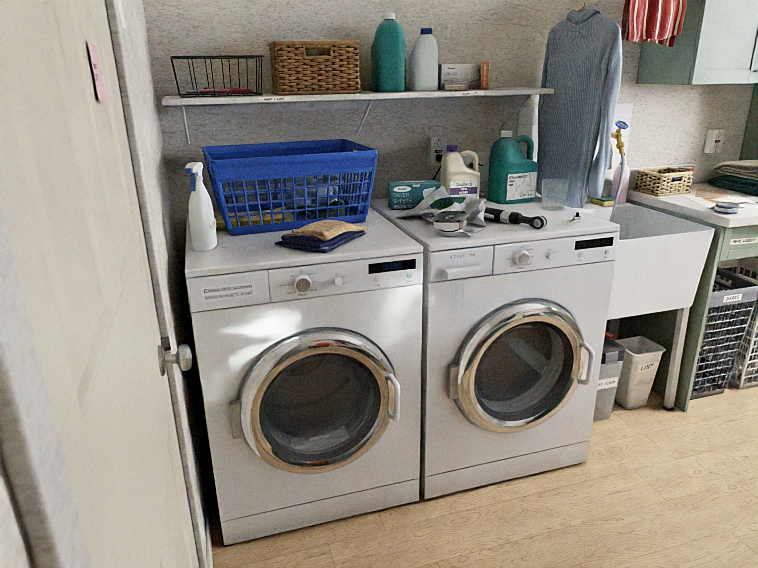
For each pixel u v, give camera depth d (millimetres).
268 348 1702
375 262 1698
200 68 2099
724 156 2946
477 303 1858
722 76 2386
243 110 2172
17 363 322
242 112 2192
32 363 347
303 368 2210
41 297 435
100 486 547
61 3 642
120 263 878
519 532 1948
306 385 2246
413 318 1806
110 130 902
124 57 1054
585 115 2235
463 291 1827
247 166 1777
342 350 1717
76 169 651
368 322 1764
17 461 325
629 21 2223
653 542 1898
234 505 1846
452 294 1819
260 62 2151
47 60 555
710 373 2783
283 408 2236
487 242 1790
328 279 1672
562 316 1922
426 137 2442
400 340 1820
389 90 2122
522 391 2275
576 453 2232
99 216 711
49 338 443
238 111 2168
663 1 2230
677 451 2343
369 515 2032
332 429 2098
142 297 1020
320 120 2288
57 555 354
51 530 347
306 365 2209
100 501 538
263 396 1702
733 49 2364
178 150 2171
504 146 2166
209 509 2020
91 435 537
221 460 1776
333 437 1903
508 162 2173
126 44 1275
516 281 1874
